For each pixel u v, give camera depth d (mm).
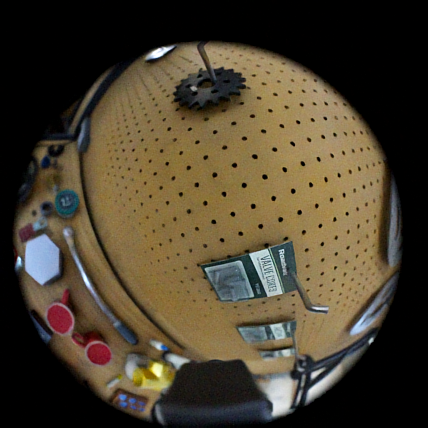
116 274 348
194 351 408
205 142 111
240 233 154
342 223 84
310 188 91
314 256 111
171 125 112
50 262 103
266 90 58
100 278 273
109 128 140
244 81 54
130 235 206
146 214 173
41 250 84
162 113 107
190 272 182
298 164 88
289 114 66
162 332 417
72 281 180
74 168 218
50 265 102
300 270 124
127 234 208
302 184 94
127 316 301
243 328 179
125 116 120
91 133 164
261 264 124
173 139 120
